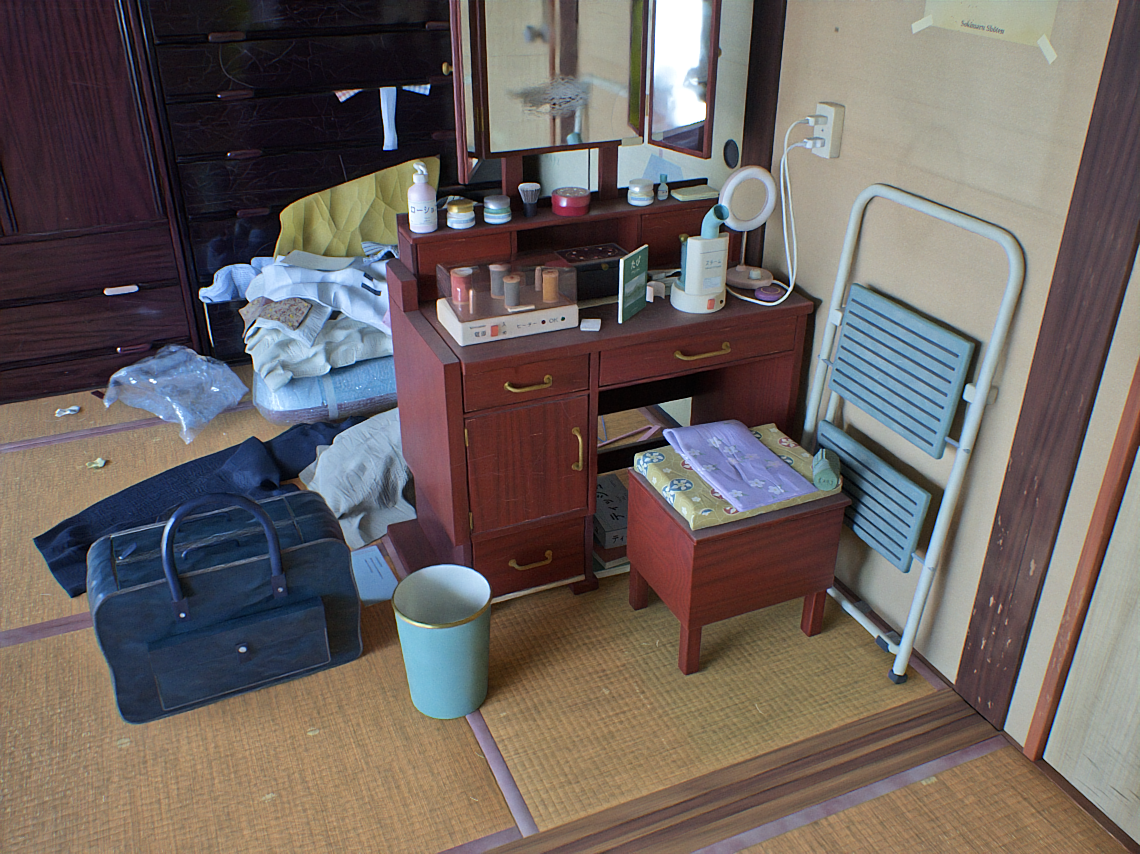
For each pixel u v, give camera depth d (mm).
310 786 1728
